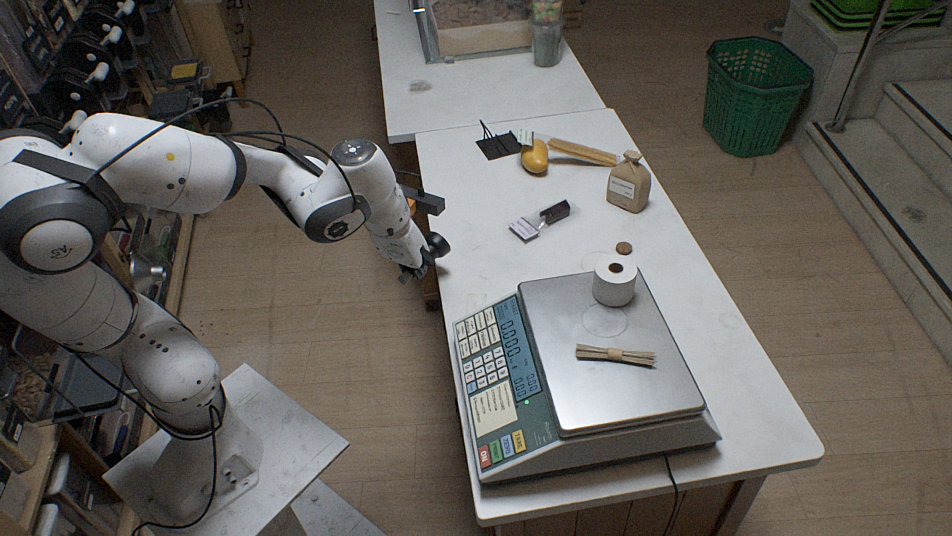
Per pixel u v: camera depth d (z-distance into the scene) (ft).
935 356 7.063
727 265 8.252
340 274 8.462
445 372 7.212
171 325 3.214
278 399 4.346
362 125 11.203
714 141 10.337
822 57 9.173
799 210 8.984
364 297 8.132
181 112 7.679
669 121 10.838
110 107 5.725
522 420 3.236
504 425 3.273
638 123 10.837
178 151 2.575
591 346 3.320
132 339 3.115
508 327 3.658
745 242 8.554
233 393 4.399
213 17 10.647
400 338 7.607
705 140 10.370
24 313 2.548
